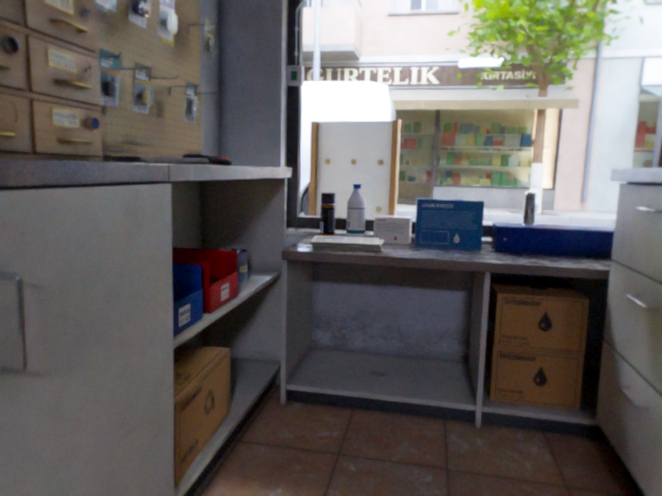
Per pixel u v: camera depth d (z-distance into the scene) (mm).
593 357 2159
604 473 1601
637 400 1400
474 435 1794
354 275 2309
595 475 1588
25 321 736
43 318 769
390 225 2128
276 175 1857
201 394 1442
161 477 1147
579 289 2134
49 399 792
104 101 1365
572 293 1860
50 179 768
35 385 762
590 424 1776
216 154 2305
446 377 2086
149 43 1697
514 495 1474
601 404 1671
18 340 726
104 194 892
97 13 1439
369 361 2234
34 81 923
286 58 2310
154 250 1061
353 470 1566
